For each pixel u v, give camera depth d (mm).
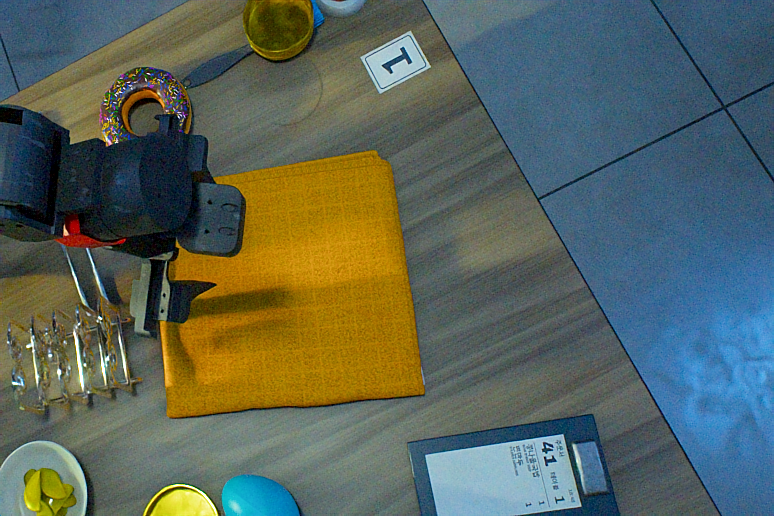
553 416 783
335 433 819
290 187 881
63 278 922
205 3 978
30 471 862
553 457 770
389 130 891
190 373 851
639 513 747
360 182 868
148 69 936
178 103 914
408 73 903
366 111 902
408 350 813
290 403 822
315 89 921
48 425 881
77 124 970
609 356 787
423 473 789
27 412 889
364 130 896
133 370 878
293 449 823
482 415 796
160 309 688
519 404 792
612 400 776
